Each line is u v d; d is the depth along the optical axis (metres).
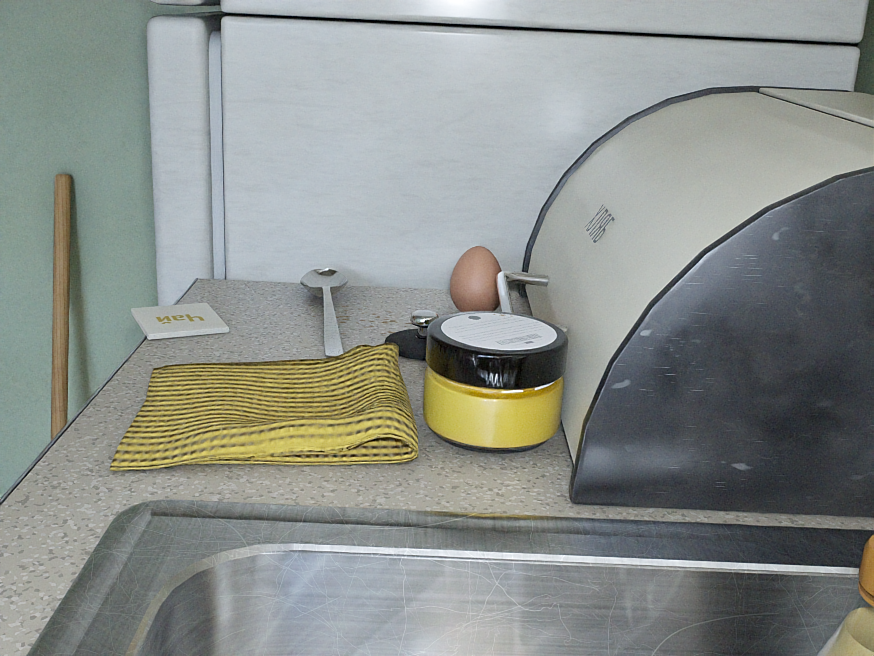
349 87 0.851
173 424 0.568
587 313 0.584
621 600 0.462
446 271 0.901
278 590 0.460
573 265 0.666
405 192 0.879
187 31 0.838
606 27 0.836
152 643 0.401
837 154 0.516
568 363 0.591
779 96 0.756
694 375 0.486
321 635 0.466
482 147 0.866
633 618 0.464
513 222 0.887
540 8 0.831
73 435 0.561
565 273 0.681
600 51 0.841
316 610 0.463
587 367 0.544
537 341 0.560
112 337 1.544
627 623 0.464
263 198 0.881
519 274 0.724
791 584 0.460
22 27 1.404
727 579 0.459
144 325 0.730
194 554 0.445
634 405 0.491
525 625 0.465
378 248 0.895
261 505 0.487
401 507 0.499
